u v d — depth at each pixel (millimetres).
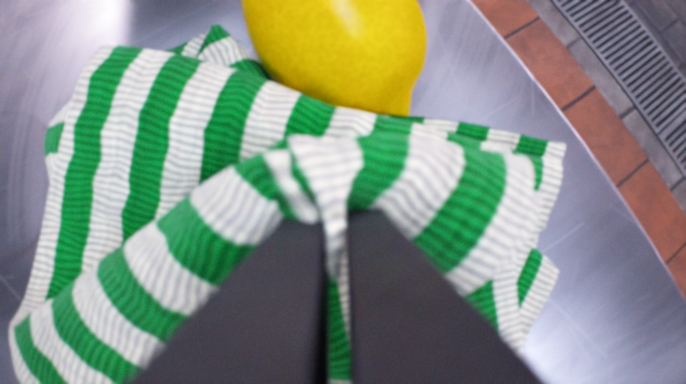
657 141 1078
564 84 1104
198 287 100
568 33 1138
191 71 153
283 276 61
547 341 171
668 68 1124
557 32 1138
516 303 148
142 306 107
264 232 94
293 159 89
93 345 116
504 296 147
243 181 93
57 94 191
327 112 146
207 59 179
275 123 147
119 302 110
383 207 95
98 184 157
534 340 171
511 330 148
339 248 85
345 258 132
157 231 107
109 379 118
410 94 164
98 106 154
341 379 140
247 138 149
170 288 102
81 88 156
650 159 1068
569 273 177
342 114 147
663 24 1156
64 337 121
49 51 196
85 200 158
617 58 1137
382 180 91
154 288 104
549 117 191
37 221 179
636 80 1124
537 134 189
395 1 147
